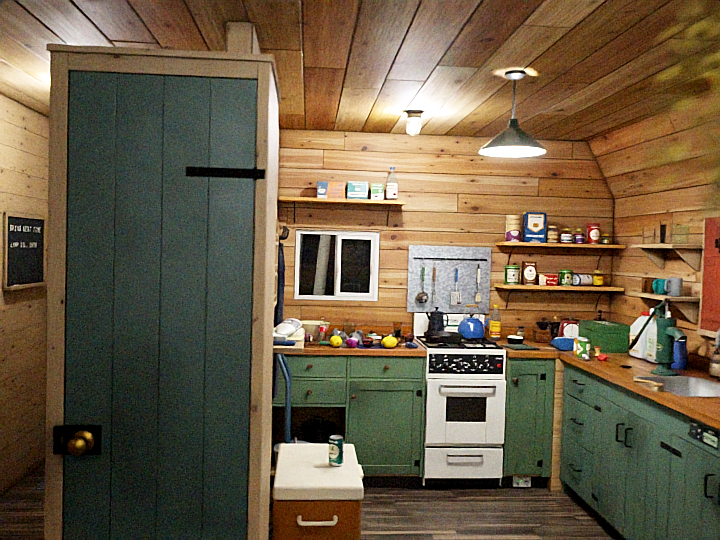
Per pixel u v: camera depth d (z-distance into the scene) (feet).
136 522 6.371
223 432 6.405
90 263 6.250
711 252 11.911
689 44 1.291
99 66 6.192
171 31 8.464
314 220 15.384
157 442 6.365
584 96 11.325
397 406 13.656
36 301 14.282
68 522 6.321
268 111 6.328
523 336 15.535
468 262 15.659
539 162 15.747
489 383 13.692
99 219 6.242
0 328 12.633
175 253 6.308
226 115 6.299
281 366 10.731
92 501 6.331
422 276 15.373
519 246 15.786
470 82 10.612
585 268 15.932
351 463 9.429
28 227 13.714
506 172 15.693
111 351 6.295
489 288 15.721
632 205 15.021
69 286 6.243
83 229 6.234
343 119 13.942
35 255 14.102
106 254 6.259
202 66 6.265
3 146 12.567
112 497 6.345
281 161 15.275
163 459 6.369
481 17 7.644
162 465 6.371
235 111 6.304
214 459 6.407
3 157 12.579
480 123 13.983
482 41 8.515
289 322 9.189
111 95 6.210
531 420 13.888
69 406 6.283
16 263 13.193
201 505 6.414
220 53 6.248
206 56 6.239
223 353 6.377
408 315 15.638
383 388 13.596
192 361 6.357
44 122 14.465
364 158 15.421
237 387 6.400
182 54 6.221
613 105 11.954
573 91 11.019
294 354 13.364
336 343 13.556
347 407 13.552
